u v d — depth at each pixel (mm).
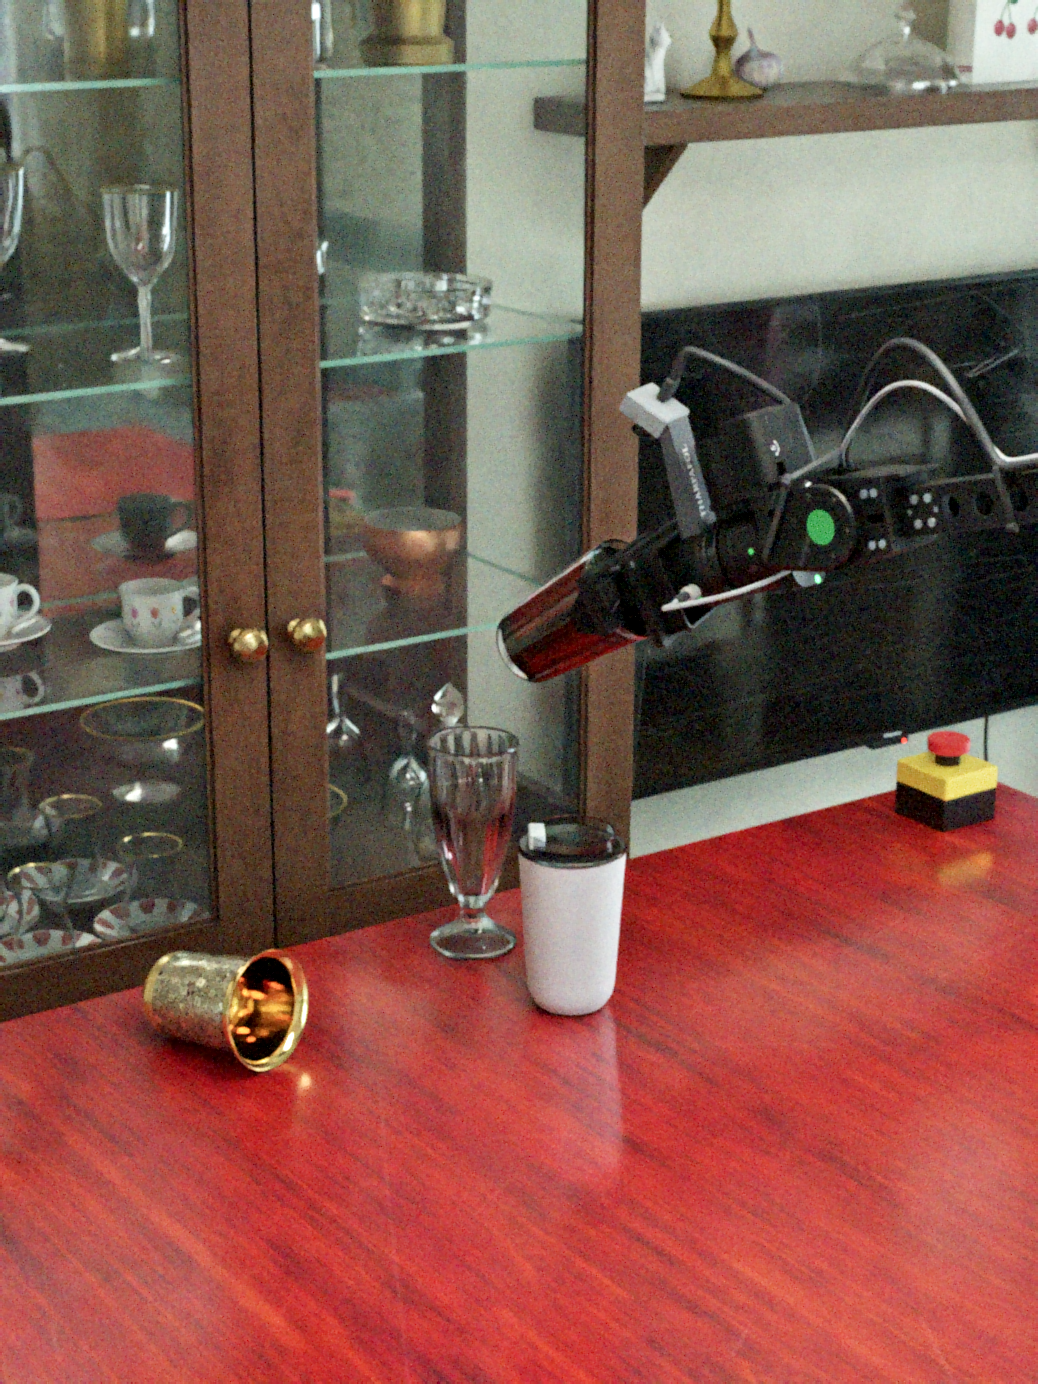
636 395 1758
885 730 3072
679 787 2911
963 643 3107
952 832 2366
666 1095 1858
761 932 2143
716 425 2799
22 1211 1695
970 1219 1689
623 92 2285
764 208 2874
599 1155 1771
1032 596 3153
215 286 2110
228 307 2122
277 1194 1718
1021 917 2175
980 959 2091
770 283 2907
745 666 2918
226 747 2235
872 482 1634
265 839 2284
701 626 2864
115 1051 1924
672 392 1765
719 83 2647
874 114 2668
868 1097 1856
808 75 2858
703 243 2839
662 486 2780
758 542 1725
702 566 1754
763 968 2073
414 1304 1587
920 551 3024
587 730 2460
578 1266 1631
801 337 2833
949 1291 1603
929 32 2940
